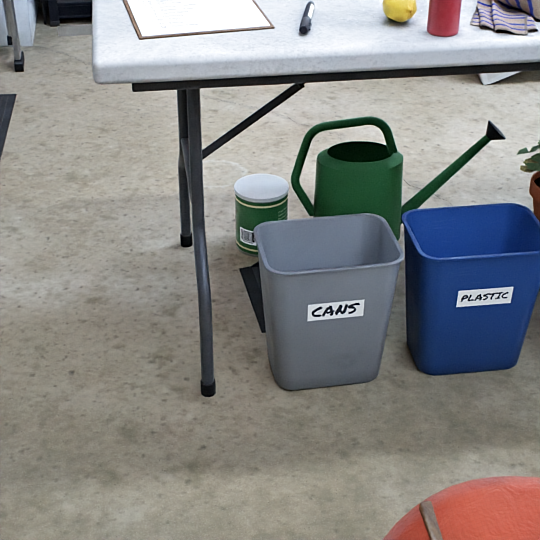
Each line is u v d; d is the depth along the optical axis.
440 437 2.008
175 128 3.202
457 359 2.146
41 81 3.521
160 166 2.984
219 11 1.832
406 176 2.930
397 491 1.885
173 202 2.803
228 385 2.143
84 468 1.936
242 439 2.004
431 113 3.294
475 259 1.998
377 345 2.093
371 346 2.089
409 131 3.181
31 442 1.997
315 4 1.877
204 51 1.679
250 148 3.083
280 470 1.932
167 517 1.832
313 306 2.003
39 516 1.834
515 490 0.855
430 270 2.009
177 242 2.626
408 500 1.866
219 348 2.250
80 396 2.113
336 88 3.466
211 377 2.093
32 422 2.046
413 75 1.767
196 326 2.319
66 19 4.051
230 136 2.154
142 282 2.471
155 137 3.147
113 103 3.364
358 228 2.141
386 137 2.501
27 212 2.758
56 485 1.899
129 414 2.066
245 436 2.011
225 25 1.771
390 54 1.700
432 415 2.063
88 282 2.471
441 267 1.999
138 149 3.078
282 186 2.533
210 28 1.759
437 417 2.058
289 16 1.822
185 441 1.999
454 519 0.836
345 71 1.708
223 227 2.690
